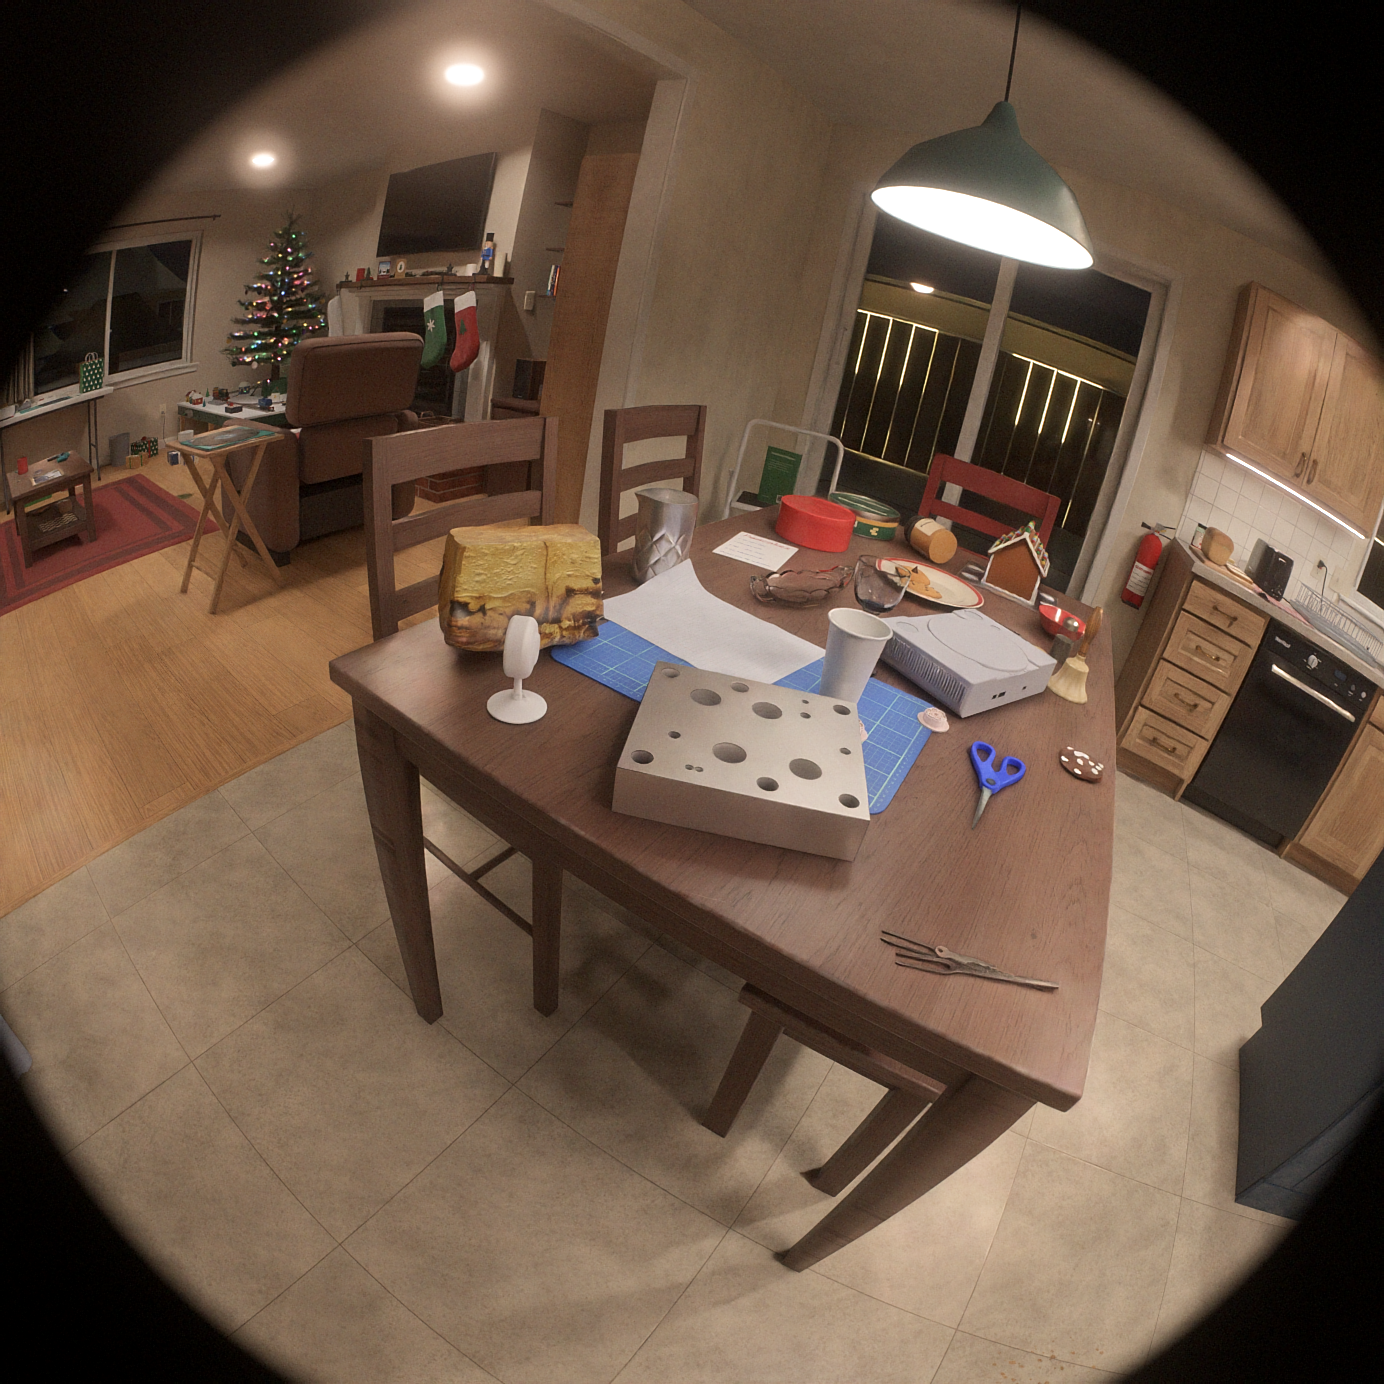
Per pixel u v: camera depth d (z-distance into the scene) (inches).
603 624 36.98
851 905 22.81
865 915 22.50
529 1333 27.36
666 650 35.67
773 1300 31.75
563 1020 48.17
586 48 70.06
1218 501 89.49
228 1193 28.33
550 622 31.64
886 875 24.38
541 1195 35.89
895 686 37.45
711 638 37.81
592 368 90.99
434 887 56.25
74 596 83.36
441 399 154.19
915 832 26.81
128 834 49.63
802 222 104.01
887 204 34.47
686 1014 50.82
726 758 26.42
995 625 42.76
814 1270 33.85
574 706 29.98
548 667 32.36
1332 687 69.97
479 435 43.38
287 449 93.20
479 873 48.42
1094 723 39.07
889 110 80.55
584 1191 36.81
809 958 20.55
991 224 35.33
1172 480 93.36
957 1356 27.80
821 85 76.36
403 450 38.17
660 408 61.37
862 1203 26.12
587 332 88.89
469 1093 41.09
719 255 90.01
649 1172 38.91
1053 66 45.83
